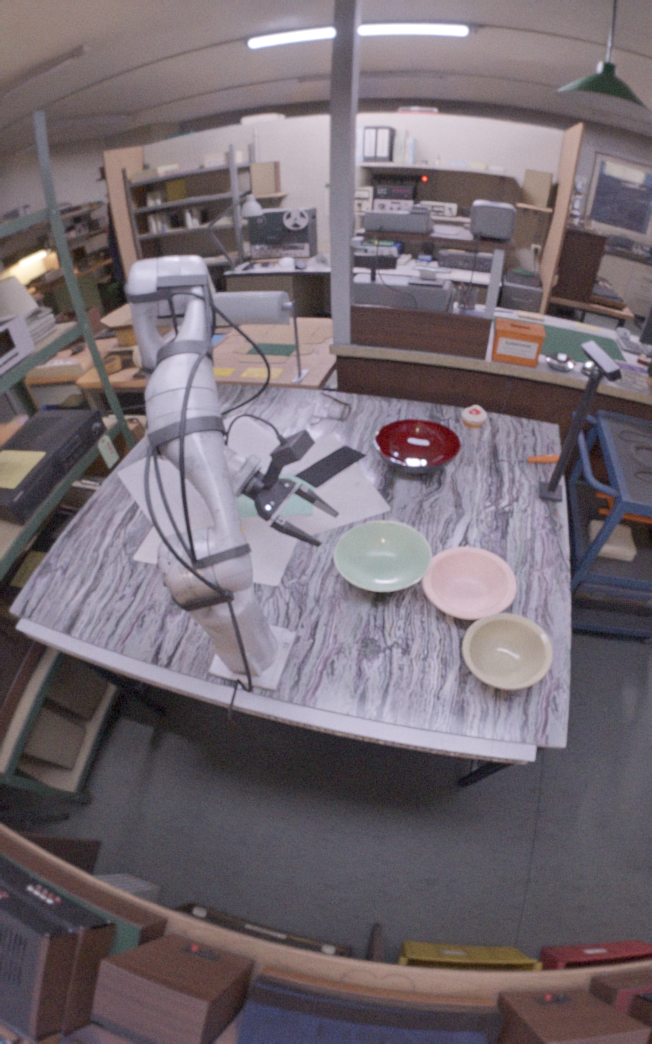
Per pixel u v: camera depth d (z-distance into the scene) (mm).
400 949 976
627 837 1217
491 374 1415
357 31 484
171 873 1083
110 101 1565
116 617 787
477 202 1012
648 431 1325
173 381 460
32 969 266
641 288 4227
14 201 2419
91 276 3555
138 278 430
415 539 872
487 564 858
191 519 959
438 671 757
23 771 1128
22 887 435
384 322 1297
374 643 788
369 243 2637
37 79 668
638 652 1717
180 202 2372
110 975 330
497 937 1002
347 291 1216
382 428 1065
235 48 1131
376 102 3112
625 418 1361
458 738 682
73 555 879
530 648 759
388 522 883
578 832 1245
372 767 1406
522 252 2752
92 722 1301
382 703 716
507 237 1054
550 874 1149
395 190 2267
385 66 1796
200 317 476
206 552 482
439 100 3016
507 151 2069
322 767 1396
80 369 1589
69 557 874
